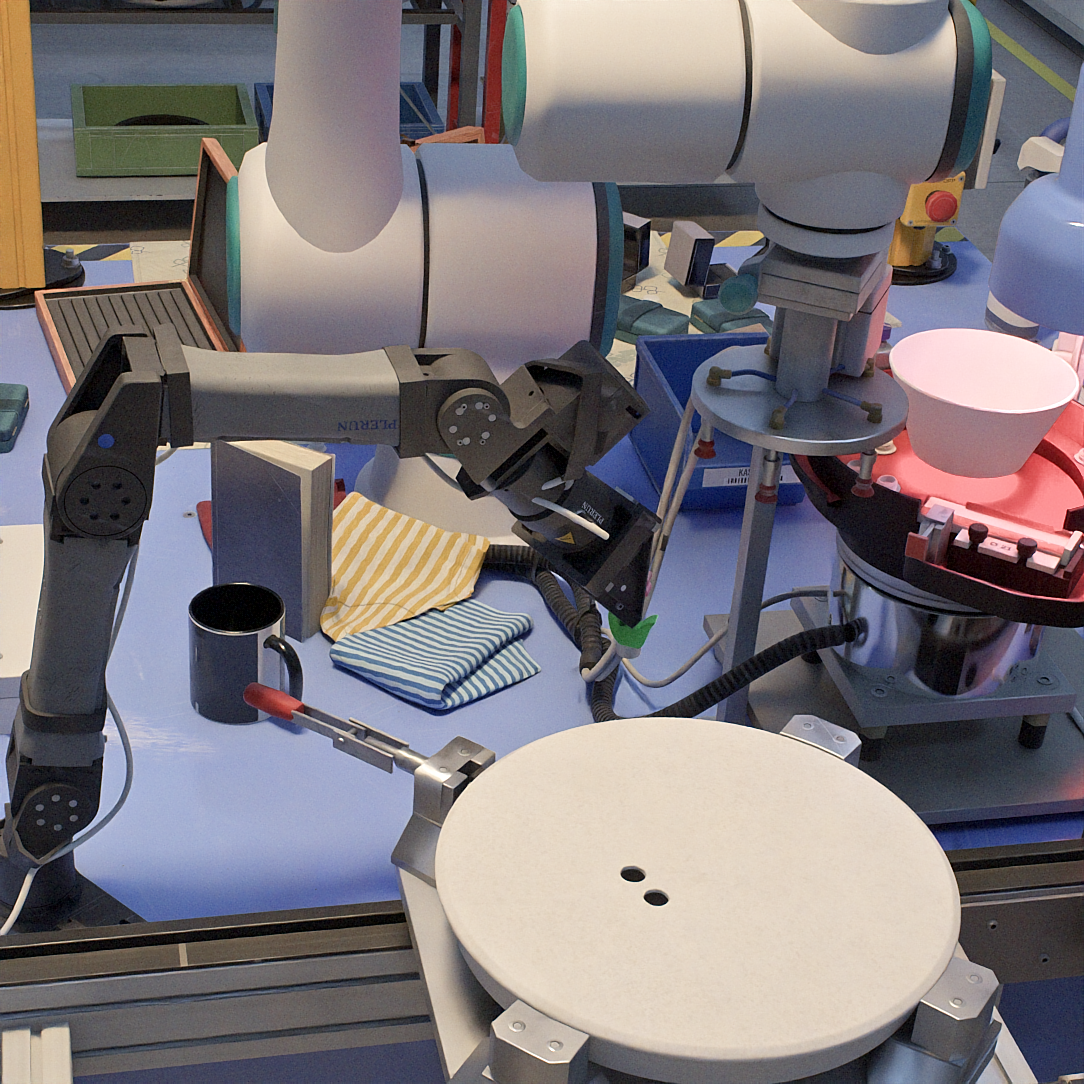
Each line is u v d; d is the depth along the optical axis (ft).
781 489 7.143
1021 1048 5.851
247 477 6.153
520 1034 3.994
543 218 6.317
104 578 4.707
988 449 5.431
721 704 5.982
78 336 7.803
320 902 5.314
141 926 4.765
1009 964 5.259
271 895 5.325
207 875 5.374
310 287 6.258
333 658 6.186
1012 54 20.970
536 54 4.375
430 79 16.659
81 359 7.661
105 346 4.619
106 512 4.566
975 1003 4.154
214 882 5.353
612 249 6.375
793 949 4.237
